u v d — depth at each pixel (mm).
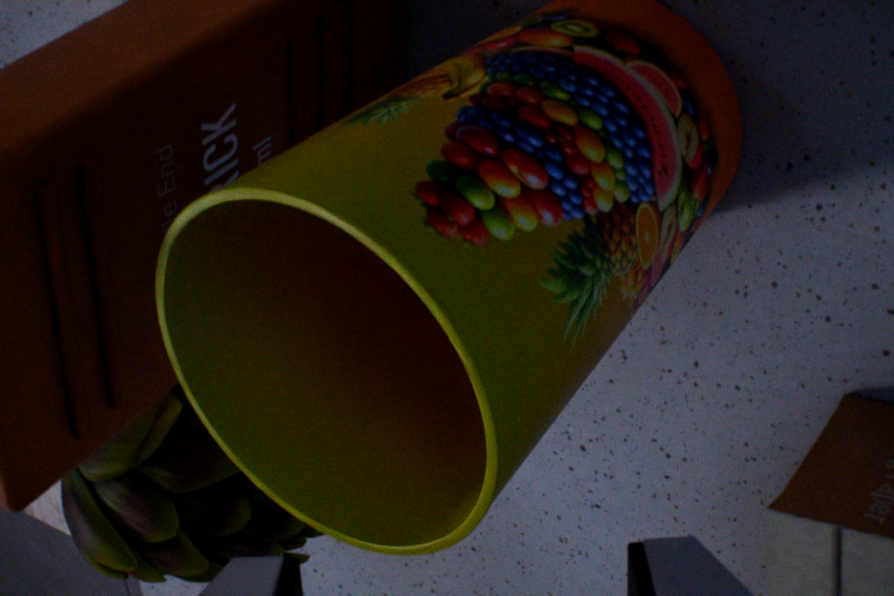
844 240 332
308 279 313
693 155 308
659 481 408
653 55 310
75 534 420
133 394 329
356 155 255
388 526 284
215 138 319
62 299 290
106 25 305
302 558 445
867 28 301
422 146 260
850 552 313
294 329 310
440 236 244
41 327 291
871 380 348
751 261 351
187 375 289
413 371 321
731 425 382
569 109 283
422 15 370
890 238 325
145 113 295
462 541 475
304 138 346
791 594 330
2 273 275
